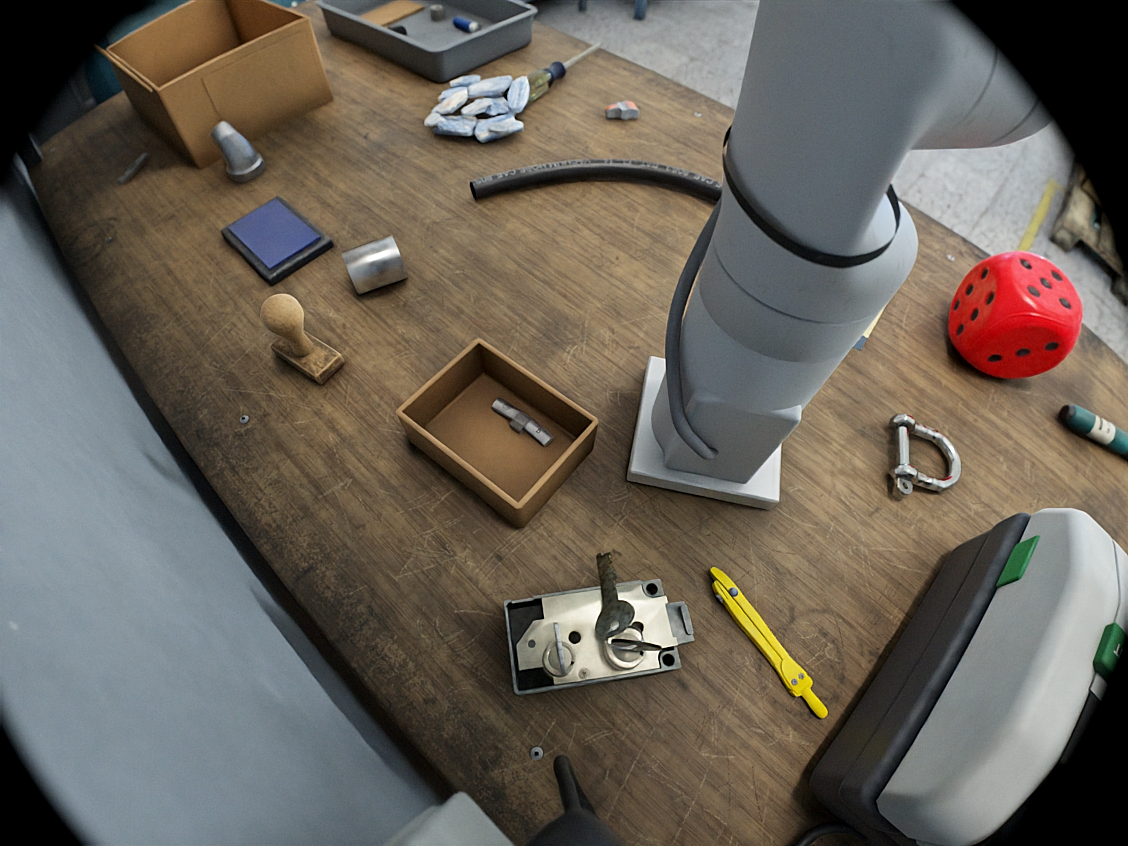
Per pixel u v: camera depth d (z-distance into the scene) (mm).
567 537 382
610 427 424
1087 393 443
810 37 146
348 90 662
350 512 391
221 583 292
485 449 410
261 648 268
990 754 184
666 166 545
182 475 399
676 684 337
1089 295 1708
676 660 323
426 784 323
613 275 499
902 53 123
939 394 439
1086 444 417
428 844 109
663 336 466
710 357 285
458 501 395
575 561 374
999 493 396
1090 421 405
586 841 125
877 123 142
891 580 366
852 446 416
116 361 479
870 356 457
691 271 294
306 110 634
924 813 196
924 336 469
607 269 503
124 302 491
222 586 290
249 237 508
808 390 284
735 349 266
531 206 545
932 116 135
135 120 658
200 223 542
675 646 327
